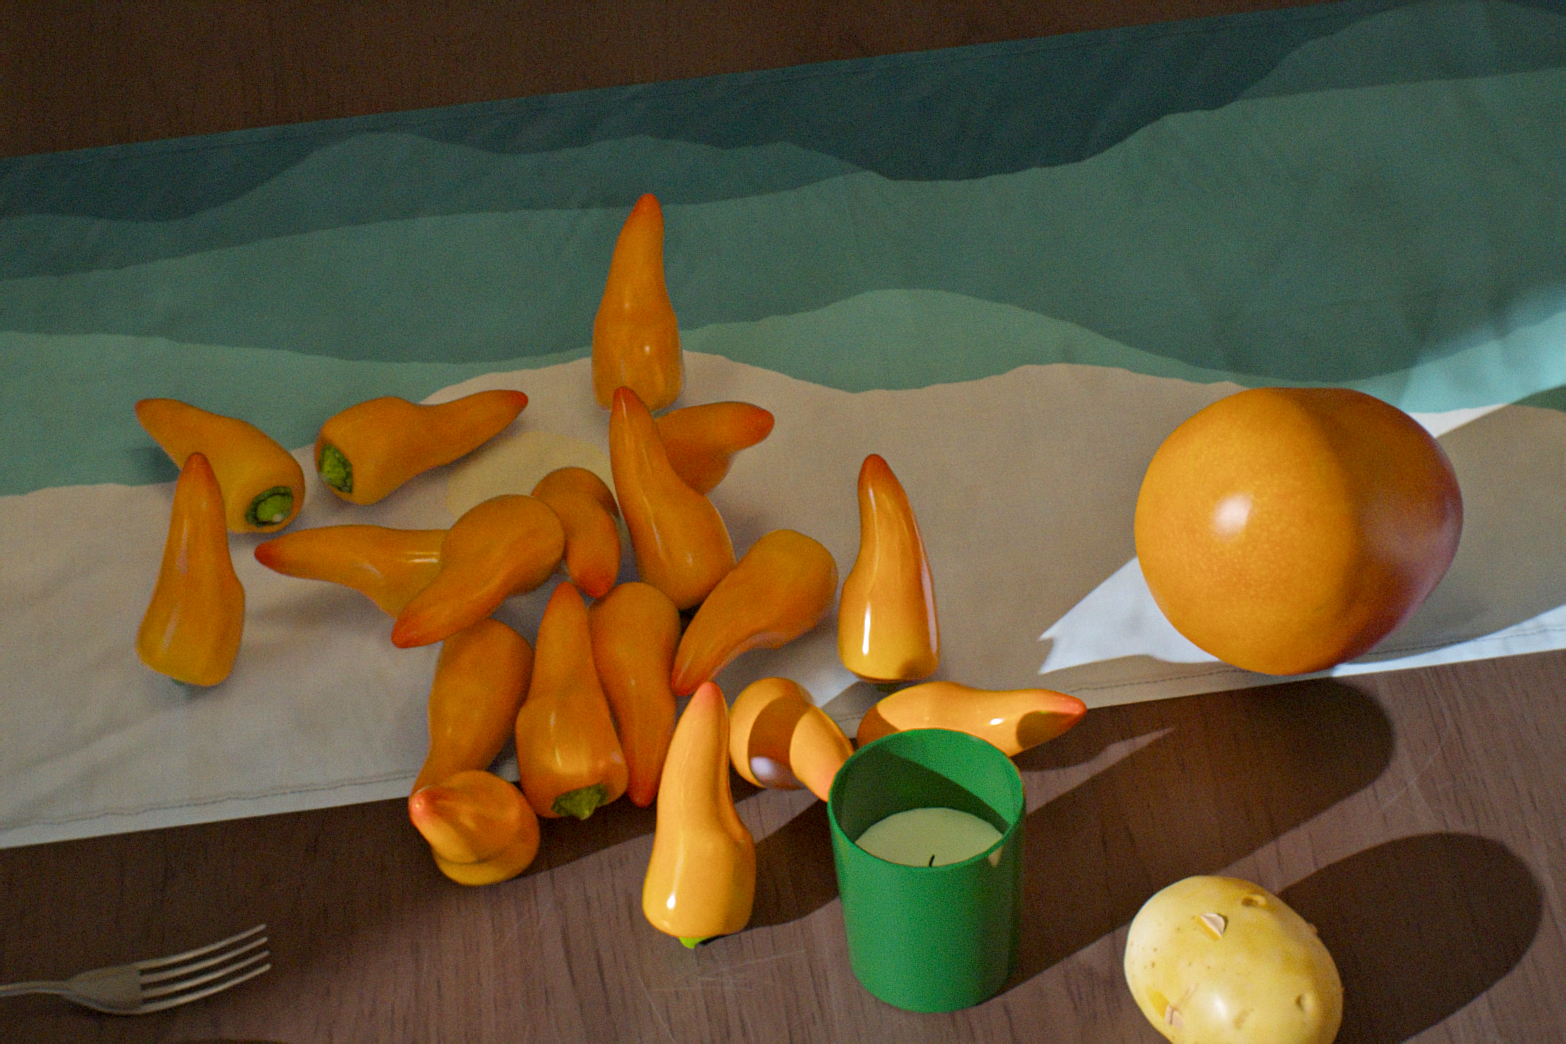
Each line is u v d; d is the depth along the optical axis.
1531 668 1.478
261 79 1.813
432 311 1.674
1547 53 1.775
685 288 1.678
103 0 1.869
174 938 1.408
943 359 1.633
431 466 1.579
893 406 1.607
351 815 1.451
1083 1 1.827
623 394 1.515
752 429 1.503
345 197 1.739
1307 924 1.327
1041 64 1.789
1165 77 1.777
